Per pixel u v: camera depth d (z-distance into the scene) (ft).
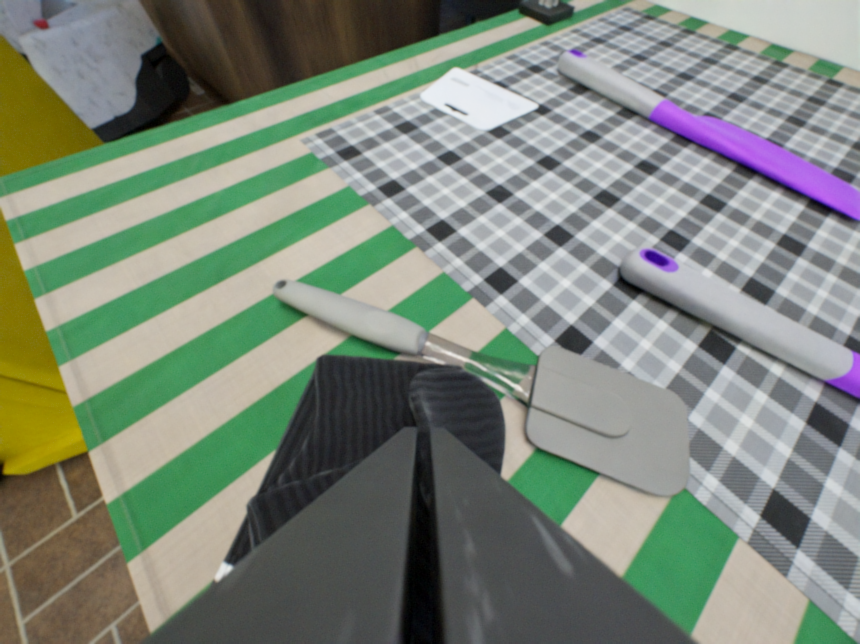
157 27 5.302
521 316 0.670
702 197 0.888
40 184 0.813
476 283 0.708
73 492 2.503
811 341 0.597
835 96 1.211
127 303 0.651
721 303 0.630
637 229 0.815
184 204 0.799
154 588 0.433
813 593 0.457
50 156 2.273
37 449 2.391
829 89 1.238
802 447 0.558
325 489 0.454
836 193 0.873
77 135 2.655
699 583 0.459
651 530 0.489
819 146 1.037
